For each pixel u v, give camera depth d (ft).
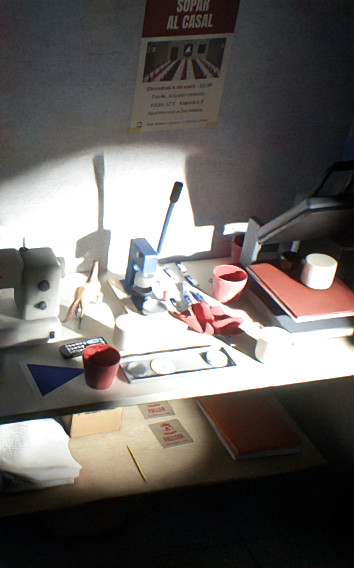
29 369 7.044
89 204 8.094
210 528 8.779
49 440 8.902
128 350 7.252
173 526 8.783
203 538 8.659
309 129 8.238
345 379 8.868
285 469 8.725
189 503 9.072
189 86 7.615
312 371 7.150
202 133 7.949
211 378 7.017
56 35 7.017
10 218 7.958
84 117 7.529
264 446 8.775
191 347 7.407
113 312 7.878
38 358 7.196
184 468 8.678
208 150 8.080
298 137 8.260
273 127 8.116
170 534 8.688
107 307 7.954
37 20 6.901
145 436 9.089
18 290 7.224
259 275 7.886
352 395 8.779
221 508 9.028
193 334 7.589
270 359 7.126
